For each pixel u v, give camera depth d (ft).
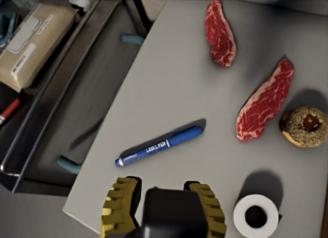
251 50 1.125
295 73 1.025
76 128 1.510
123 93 1.226
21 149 1.197
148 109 1.154
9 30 1.567
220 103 1.070
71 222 4.078
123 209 0.440
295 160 0.898
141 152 1.039
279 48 1.090
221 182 0.948
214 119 1.051
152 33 1.324
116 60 1.686
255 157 0.947
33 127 1.227
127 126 1.151
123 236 0.349
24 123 1.093
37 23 1.290
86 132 1.627
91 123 1.650
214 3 1.254
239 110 1.035
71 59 1.331
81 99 1.467
